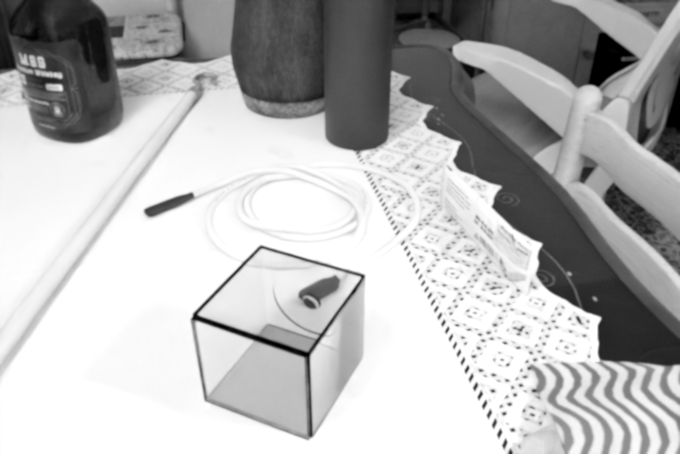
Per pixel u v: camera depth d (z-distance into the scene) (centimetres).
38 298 48.2
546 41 224.3
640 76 117.3
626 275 54.7
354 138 71.0
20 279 52.1
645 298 52.2
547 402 41.6
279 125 76.9
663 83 130.6
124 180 62.8
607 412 40.2
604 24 161.2
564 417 39.7
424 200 63.9
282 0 70.5
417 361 46.0
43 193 63.0
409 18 233.4
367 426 41.2
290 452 39.3
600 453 37.6
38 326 47.6
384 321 49.4
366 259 54.6
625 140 78.8
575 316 50.5
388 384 44.2
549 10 218.3
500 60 121.2
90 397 42.3
